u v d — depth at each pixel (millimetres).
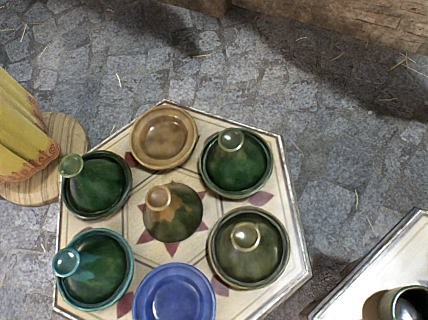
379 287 473
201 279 482
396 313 452
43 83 1325
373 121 1108
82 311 508
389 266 482
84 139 1165
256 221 475
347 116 1127
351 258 965
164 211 489
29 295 1031
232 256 454
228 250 458
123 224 550
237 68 1245
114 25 1394
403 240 492
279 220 494
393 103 1123
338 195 1031
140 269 521
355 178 1045
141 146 575
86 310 479
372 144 1082
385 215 995
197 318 475
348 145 1088
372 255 501
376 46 1215
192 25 1348
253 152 508
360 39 1233
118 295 481
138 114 1221
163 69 1282
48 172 1116
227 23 1328
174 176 571
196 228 528
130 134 576
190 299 487
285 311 932
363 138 1091
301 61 1224
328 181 1055
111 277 477
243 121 1163
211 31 1323
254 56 1258
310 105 1155
